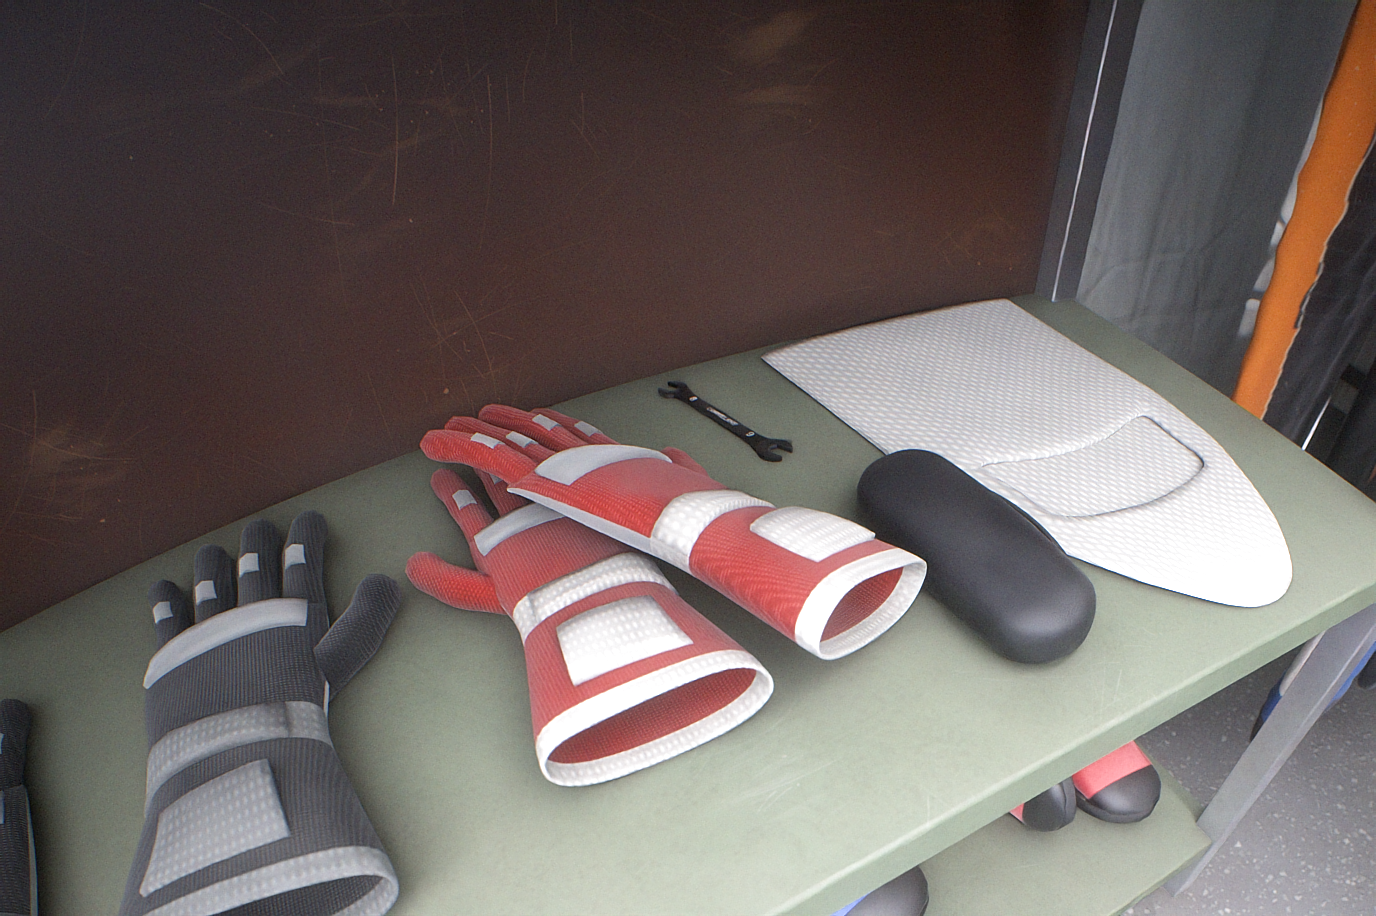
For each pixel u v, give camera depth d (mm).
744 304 475
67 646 323
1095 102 464
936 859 742
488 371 411
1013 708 362
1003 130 469
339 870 244
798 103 388
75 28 182
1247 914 897
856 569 308
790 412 465
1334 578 447
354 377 366
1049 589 349
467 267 360
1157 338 824
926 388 487
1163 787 817
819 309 510
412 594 359
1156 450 488
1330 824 978
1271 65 588
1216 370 931
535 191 350
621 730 326
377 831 294
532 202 354
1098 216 644
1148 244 708
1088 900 739
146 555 356
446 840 296
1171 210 694
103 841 276
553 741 281
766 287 474
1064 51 440
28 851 251
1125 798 756
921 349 512
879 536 393
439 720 323
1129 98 557
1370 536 477
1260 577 430
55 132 204
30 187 212
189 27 208
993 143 474
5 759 268
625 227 393
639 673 295
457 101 295
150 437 318
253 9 218
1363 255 526
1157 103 575
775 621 307
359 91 267
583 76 318
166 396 310
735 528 314
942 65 410
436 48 272
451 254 350
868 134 425
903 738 345
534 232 366
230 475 359
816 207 448
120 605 339
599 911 290
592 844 303
